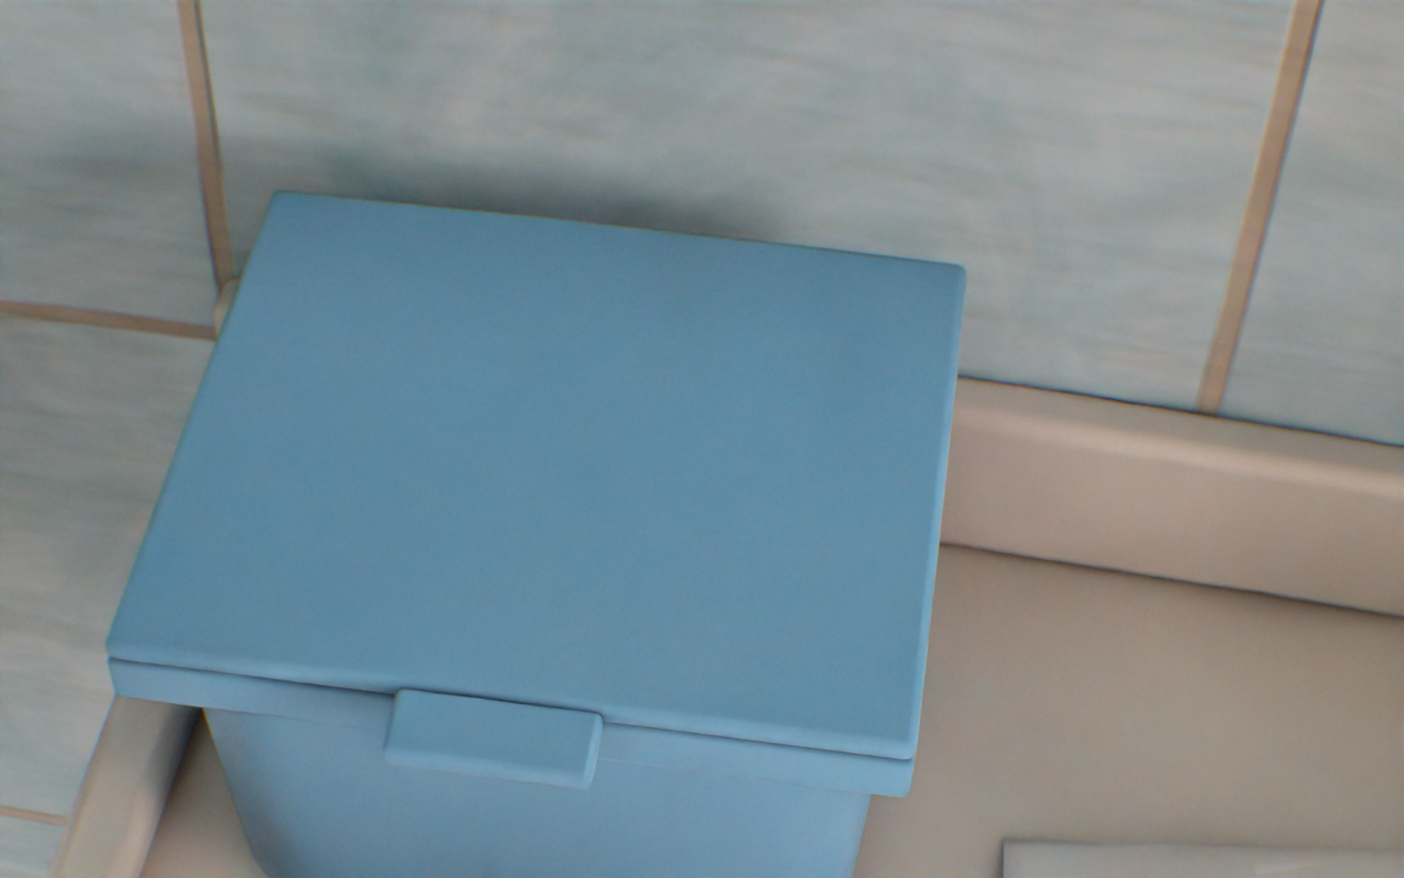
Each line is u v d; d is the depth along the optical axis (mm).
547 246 328
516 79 337
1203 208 336
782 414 312
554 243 329
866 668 289
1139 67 319
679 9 324
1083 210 340
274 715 292
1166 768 363
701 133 340
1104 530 376
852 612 293
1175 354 359
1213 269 345
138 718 351
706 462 307
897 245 351
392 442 306
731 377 315
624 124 341
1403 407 359
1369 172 326
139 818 341
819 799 302
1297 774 364
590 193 352
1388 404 359
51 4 338
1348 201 331
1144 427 363
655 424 310
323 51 338
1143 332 356
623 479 304
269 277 323
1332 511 365
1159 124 326
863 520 302
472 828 313
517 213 357
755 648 290
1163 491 367
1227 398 364
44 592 448
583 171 349
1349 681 375
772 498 303
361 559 295
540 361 316
